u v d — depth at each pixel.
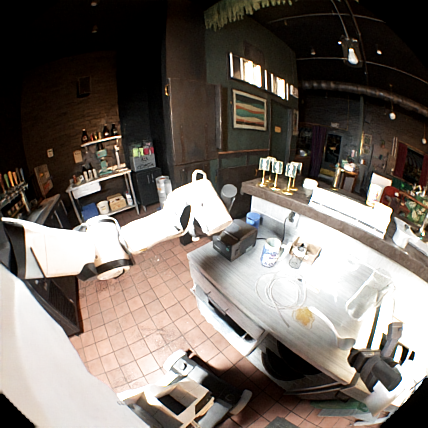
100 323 1.071
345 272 0.603
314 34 0.900
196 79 1.212
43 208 1.158
